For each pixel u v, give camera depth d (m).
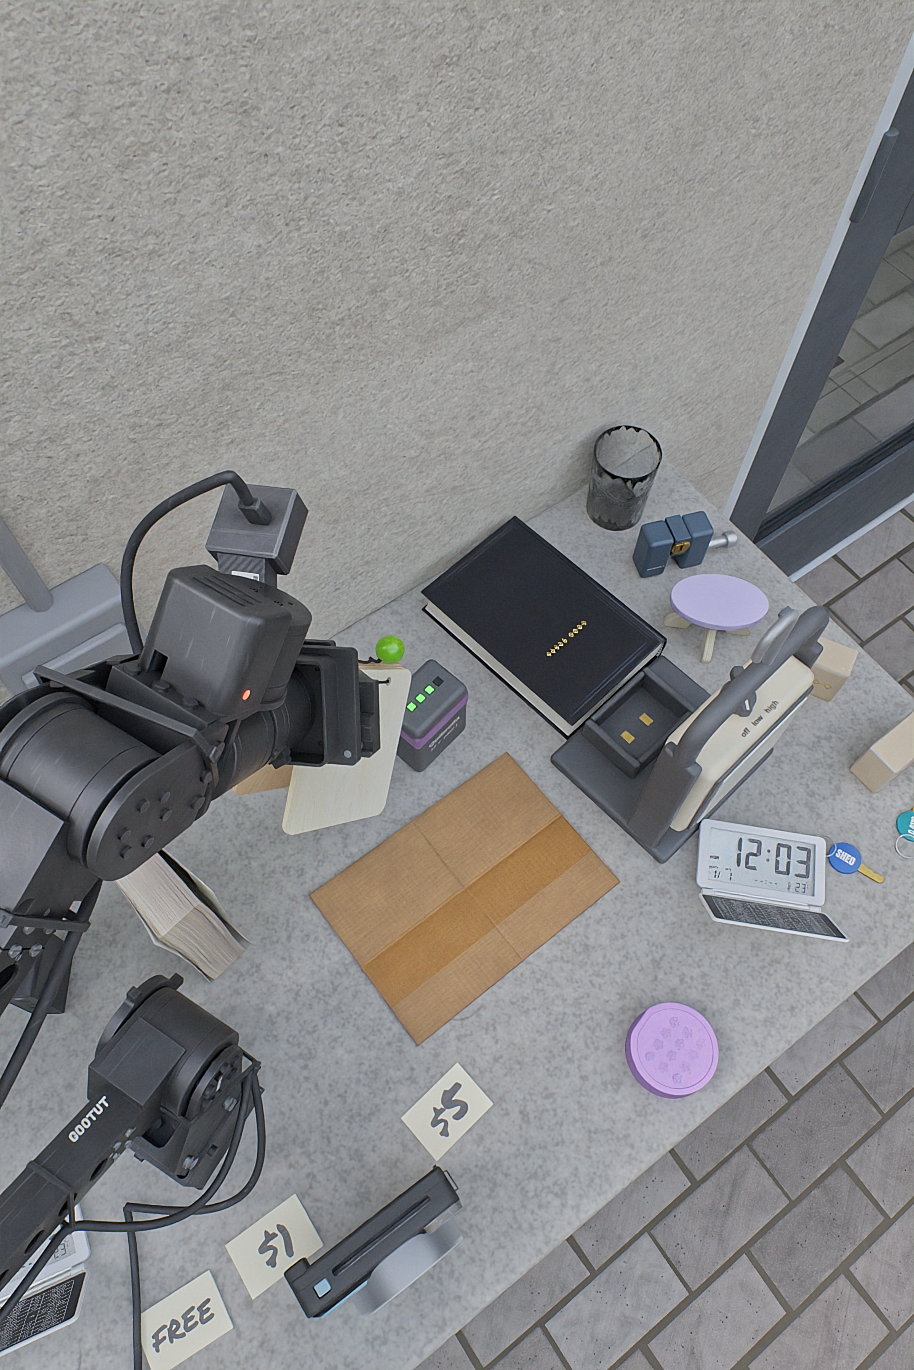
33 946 0.433
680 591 1.031
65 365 0.618
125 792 0.410
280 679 0.498
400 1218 0.723
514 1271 0.798
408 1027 0.878
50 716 0.429
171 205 0.580
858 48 0.862
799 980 0.904
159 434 0.707
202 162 0.572
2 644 0.732
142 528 0.533
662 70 0.739
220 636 0.455
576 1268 1.491
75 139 0.519
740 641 1.068
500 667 1.040
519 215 0.762
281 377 0.738
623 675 1.005
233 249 0.629
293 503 0.535
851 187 1.029
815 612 0.783
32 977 0.819
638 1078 0.856
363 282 0.717
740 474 1.448
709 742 0.810
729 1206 1.529
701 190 0.878
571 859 0.950
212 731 0.452
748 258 1.011
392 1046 0.875
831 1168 1.556
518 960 0.906
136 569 0.800
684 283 0.973
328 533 0.924
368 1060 0.870
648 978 0.904
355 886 0.937
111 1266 0.797
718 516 1.145
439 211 0.710
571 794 0.986
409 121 0.637
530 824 0.966
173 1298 0.784
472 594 1.048
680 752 0.767
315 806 0.662
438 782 0.991
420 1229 0.708
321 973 0.904
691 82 0.768
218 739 0.459
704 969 0.908
